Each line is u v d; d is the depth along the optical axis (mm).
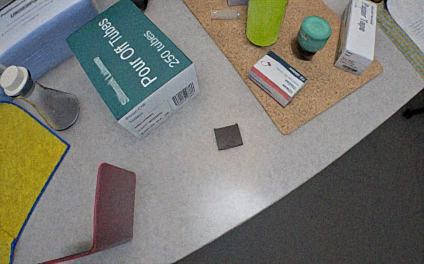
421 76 426
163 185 370
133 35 343
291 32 450
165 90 329
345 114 401
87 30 350
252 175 373
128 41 340
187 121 401
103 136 395
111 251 338
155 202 362
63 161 382
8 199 358
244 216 355
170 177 374
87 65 329
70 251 336
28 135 395
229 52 436
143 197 365
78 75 433
